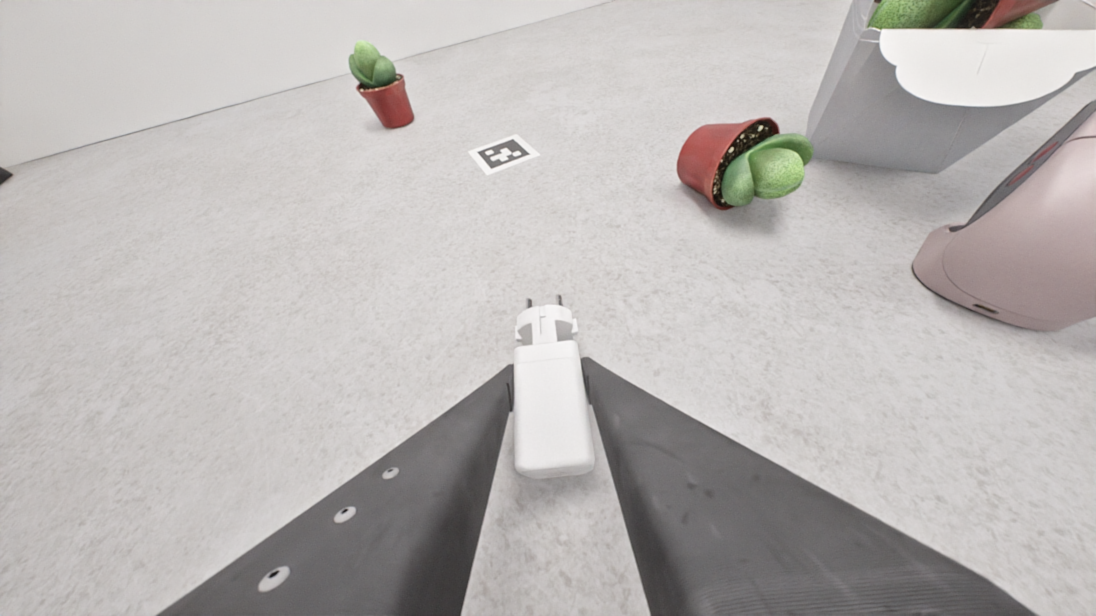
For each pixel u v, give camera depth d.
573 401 0.122
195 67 0.500
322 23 0.534
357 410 0.168
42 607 0.130
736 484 0.051
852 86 0.211
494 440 0.093
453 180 0.306
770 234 0.215
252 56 0.521
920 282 0.178
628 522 0.063
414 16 0.585
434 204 0.284
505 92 0.440
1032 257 0.135
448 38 0.633
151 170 0.407
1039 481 0.119
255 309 0.225
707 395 0.153
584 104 0.384
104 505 0.152
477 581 0.119
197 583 0.129
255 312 0.223
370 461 0.151
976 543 0.111
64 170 0.442
